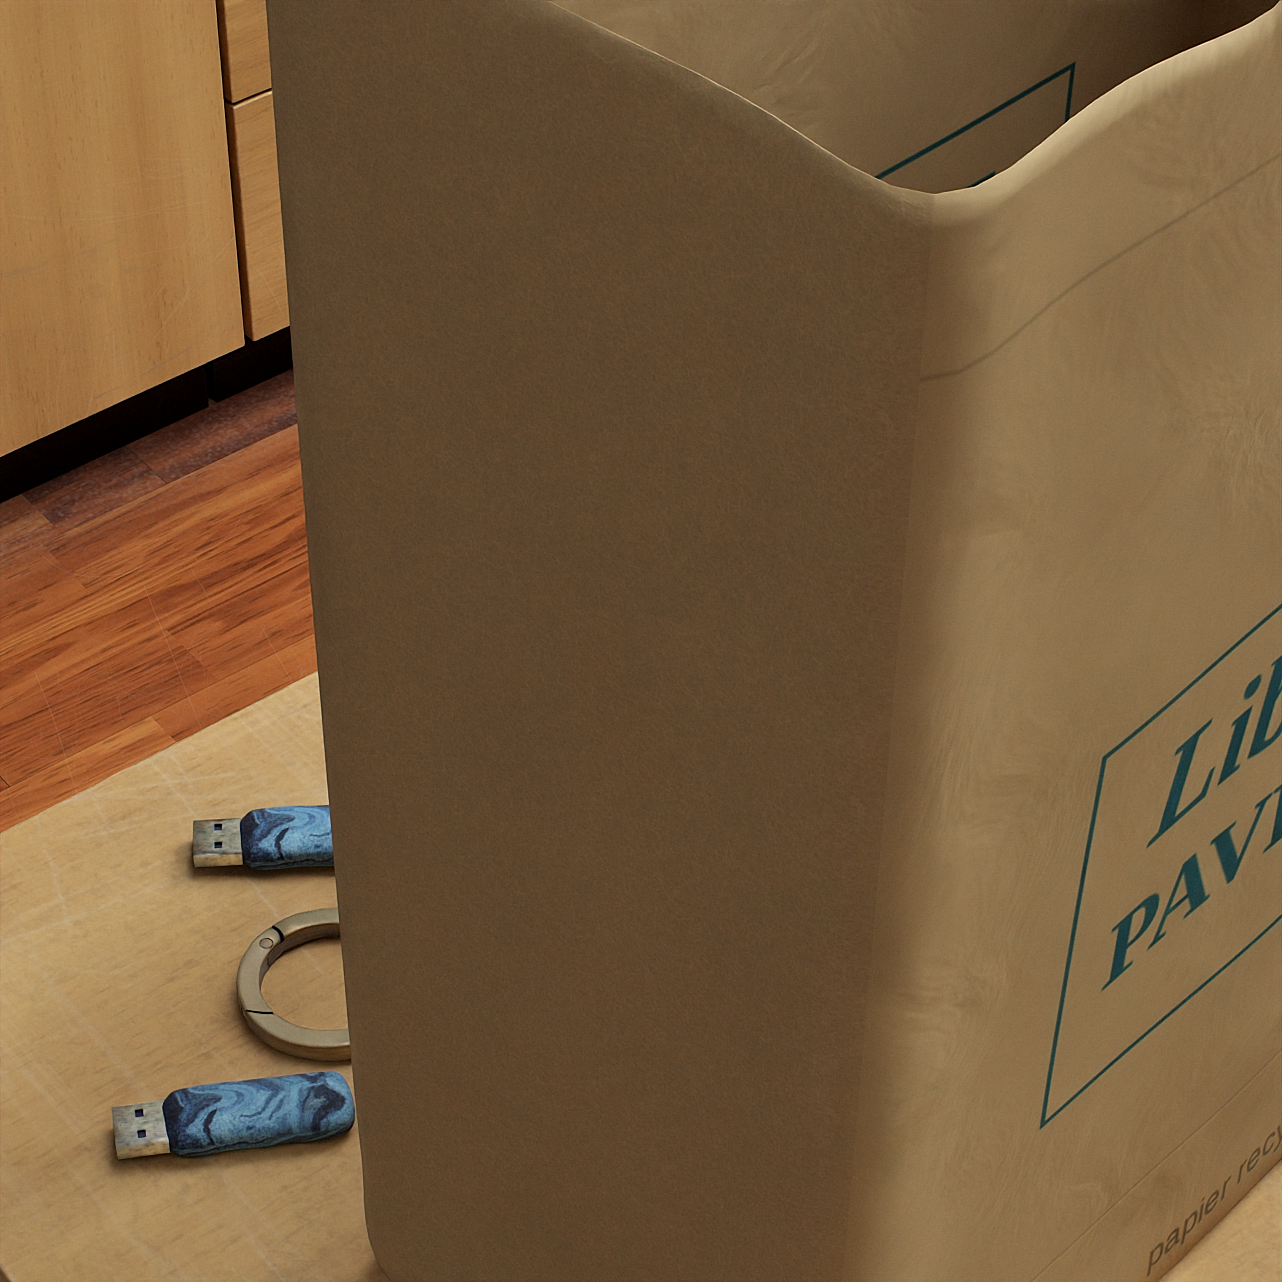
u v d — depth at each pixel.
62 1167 0.690
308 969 0.733
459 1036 0.587
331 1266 0.672
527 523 0.486
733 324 0.427
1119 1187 0.615
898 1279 0.548
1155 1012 0.582
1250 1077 0.640
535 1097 0.578
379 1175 0.639
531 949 0.551
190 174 2.132
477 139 0.446
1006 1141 0.560
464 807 0.544
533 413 0.470
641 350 0.444
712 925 0.506
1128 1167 0.613
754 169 0.408
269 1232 0.678
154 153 2.102
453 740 0.535
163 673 2.143
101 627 2.176
